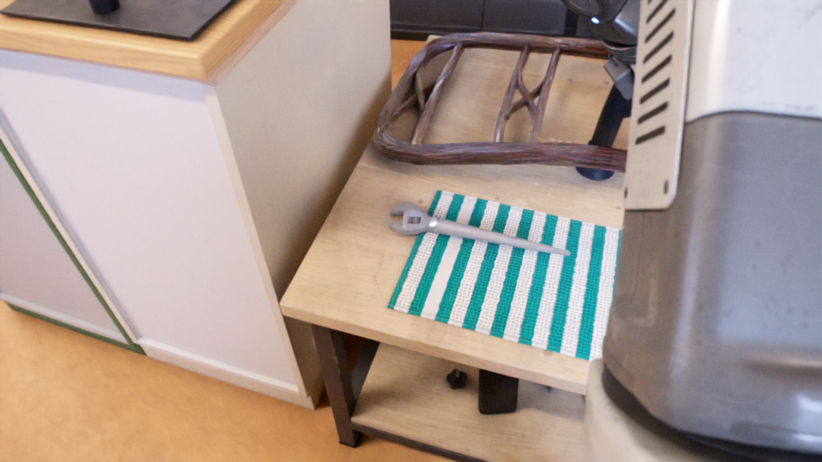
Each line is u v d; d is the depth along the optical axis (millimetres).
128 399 1275
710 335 141
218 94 647
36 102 777
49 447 1194
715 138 143
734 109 141
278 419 1247
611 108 873
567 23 2307
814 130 138
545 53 1138
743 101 140
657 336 152
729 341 140
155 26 610
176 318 1142
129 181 844
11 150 865
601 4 479
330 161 1033
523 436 1066
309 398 1219
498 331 759
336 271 834
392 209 905
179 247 936
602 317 772
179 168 783
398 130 1057
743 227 140
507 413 1098
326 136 989
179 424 1236
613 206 920
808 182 138
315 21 847
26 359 1342
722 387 138
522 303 790
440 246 861
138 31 610
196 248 921
